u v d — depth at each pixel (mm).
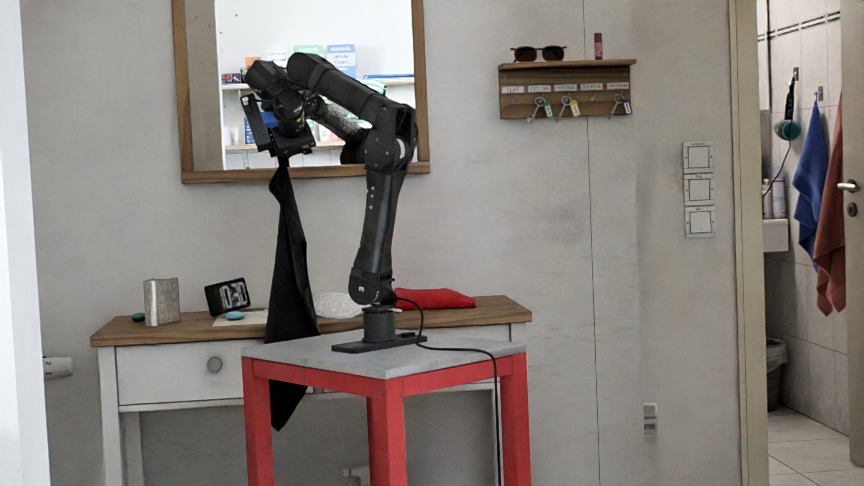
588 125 2987
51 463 2894
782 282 5358
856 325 4281
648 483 3287
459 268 2973
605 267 3013
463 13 2938
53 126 2849
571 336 3014
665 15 3216
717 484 3308
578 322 3014
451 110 2949
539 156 2979
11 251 1172
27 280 1233
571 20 2968
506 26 2951
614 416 3038
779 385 5451
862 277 4227
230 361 2584
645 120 3227
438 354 2172
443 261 2968
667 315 3265
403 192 2948
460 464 3003
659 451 3285
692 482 3300
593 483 3042
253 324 2611
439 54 2937
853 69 4210
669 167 3242
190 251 2900
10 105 1197
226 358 2582
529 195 2982
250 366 2337
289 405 2584
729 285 3279
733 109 3241
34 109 2842
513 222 2981
